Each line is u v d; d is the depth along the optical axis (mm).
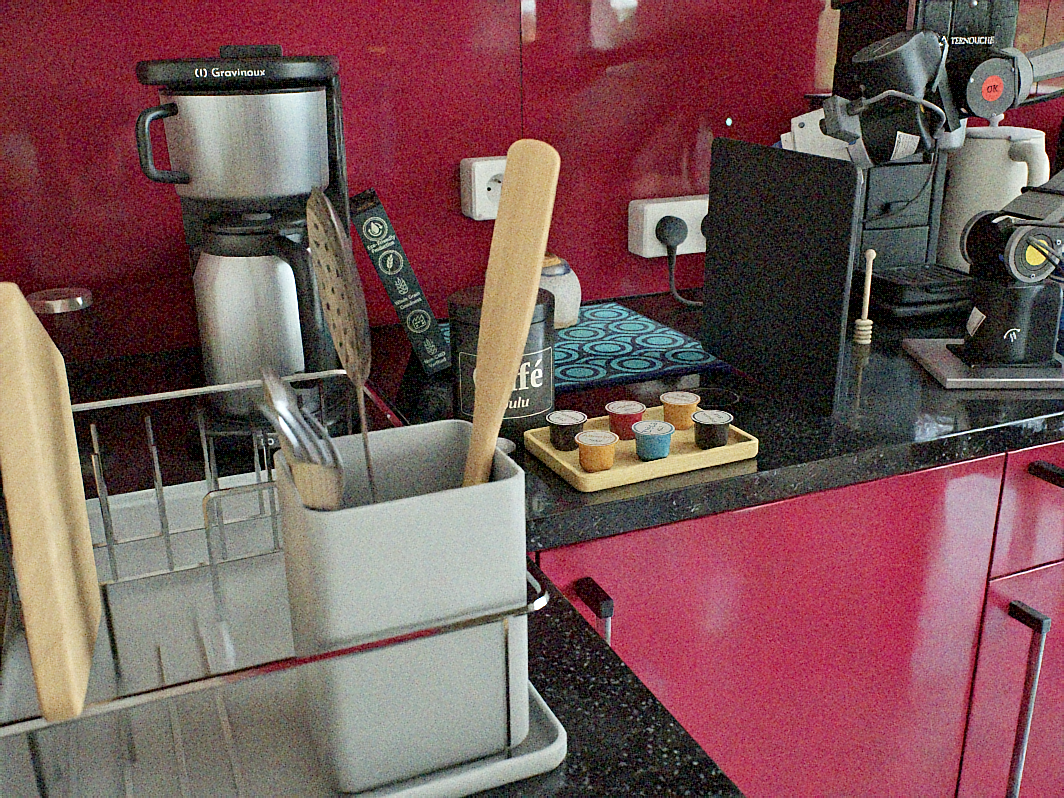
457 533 469
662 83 1372
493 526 475
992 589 1055
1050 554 1075
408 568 464
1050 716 1161
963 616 1050
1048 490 1043
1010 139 1393
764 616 940
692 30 1367
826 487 895
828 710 1012
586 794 497
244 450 927
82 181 1135
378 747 487
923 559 1001
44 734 541
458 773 507
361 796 493
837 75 1346
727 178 1081
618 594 866
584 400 1040
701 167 1434
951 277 1328
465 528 470
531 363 907
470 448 520
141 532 765
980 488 1002
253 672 437
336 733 478
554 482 848
